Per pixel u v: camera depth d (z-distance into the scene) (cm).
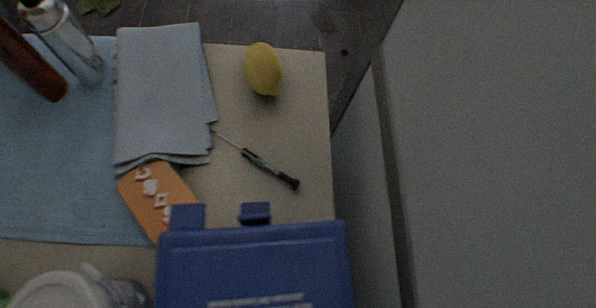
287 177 33.9
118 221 30.8
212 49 40.6
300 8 159.6
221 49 40.8
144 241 30.4
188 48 38.4
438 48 21.4
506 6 14.7
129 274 29.2
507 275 14.3
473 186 17.3
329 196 35.0
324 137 37.7
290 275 20.8
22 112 33.6
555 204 11.7
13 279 27.3
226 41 145.1
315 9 160.9
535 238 12.7
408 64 26.3
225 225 32.3
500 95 15.2
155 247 30.5
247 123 37.1
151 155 30.9
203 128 35.2
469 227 17.5
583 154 10.5
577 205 10.7
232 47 41.2
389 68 30.6
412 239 24.8
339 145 51.4
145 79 36.3
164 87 36.3
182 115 35.2
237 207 33.2
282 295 20.2
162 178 30.9
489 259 15.7
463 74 18.5
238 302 19.7
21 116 33.4
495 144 15.5
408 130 26.1
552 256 11.7
